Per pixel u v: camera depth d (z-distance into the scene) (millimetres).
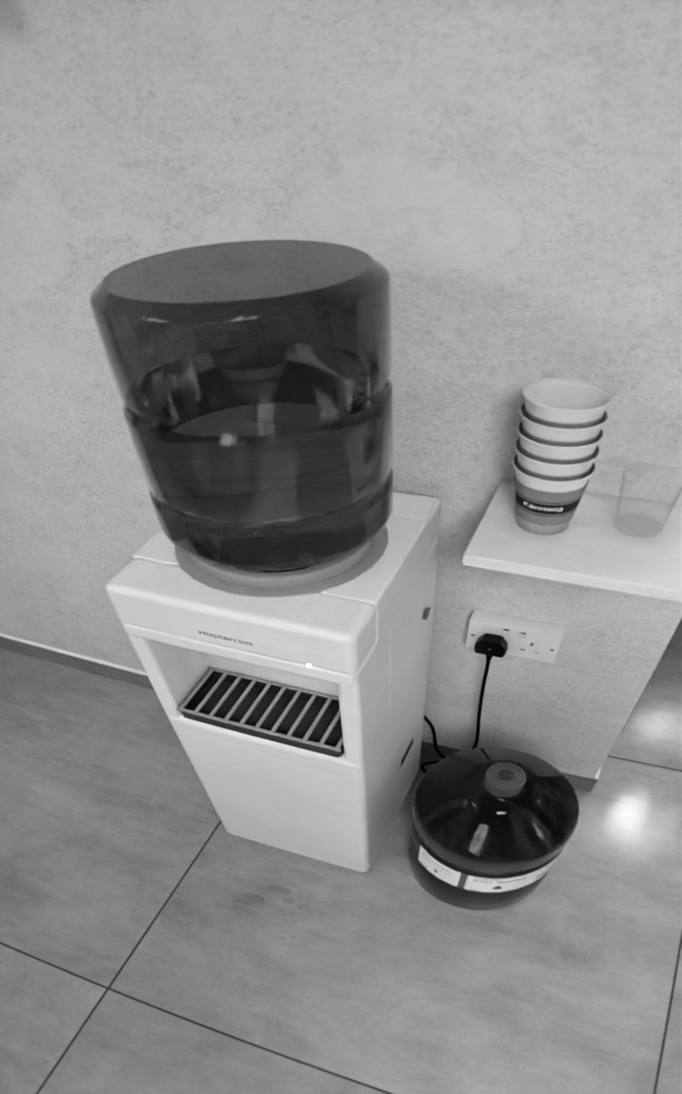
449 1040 1186
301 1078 1147
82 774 1720
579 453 793
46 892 1467
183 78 729
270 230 843
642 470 924
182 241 894
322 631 821
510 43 607
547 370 865
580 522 924
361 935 1362
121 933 1387
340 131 724
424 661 1271
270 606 857
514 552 882
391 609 927
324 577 883
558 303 794
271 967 1318
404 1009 1237
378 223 793
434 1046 1179
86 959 1343
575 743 1462
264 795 1281
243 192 815
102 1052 1195
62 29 723
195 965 1327
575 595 1140
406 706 1241
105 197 878
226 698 1133
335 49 659
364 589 872
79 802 1654
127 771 1723
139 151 814
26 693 1946
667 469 909
